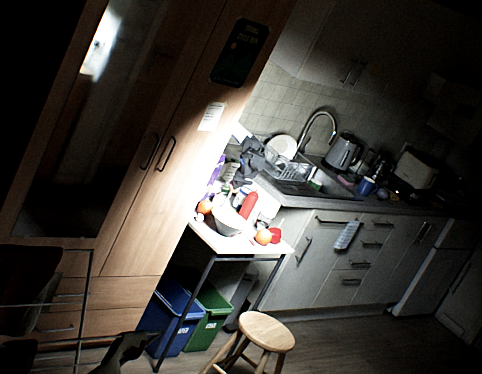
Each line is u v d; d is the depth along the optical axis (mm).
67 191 3484
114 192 3654
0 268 2605
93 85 3276
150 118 3553
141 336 2497
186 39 3443
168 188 3858
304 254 4944
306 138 5349
